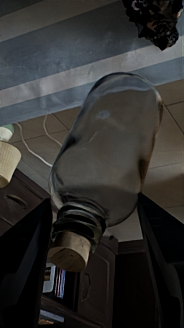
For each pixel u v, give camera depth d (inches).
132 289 112.58
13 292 6.30
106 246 111.81
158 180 91.61
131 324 108.89
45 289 96.95
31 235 7.31
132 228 111.66
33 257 7.31
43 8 10.47
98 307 104.82
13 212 84.45
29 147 84.61
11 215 83.81
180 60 11.55
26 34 11.16
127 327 108.99
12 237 7.28
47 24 10.85
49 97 13.09
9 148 71.05
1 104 13.50
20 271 6.62
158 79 12.19
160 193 96.04
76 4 10.32
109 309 108.42
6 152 70.63
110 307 108.99
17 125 79.09
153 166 87.36
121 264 116.79
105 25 10.77
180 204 99.60
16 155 72.07
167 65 11.73
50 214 8.46
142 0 9.48
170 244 6.77
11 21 10.85
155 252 7.14
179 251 6.59
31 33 11.12
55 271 98.07
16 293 6.43
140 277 113.03
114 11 10.41
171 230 7.11
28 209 88.45
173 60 11.57
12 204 84.60
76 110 74.57
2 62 12.02
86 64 11.89
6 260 6.72
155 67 11.82
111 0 10.16
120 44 11.23
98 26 10.81
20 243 7.11
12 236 7.31
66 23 10.79
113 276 112.94
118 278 115.48
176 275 5.80
